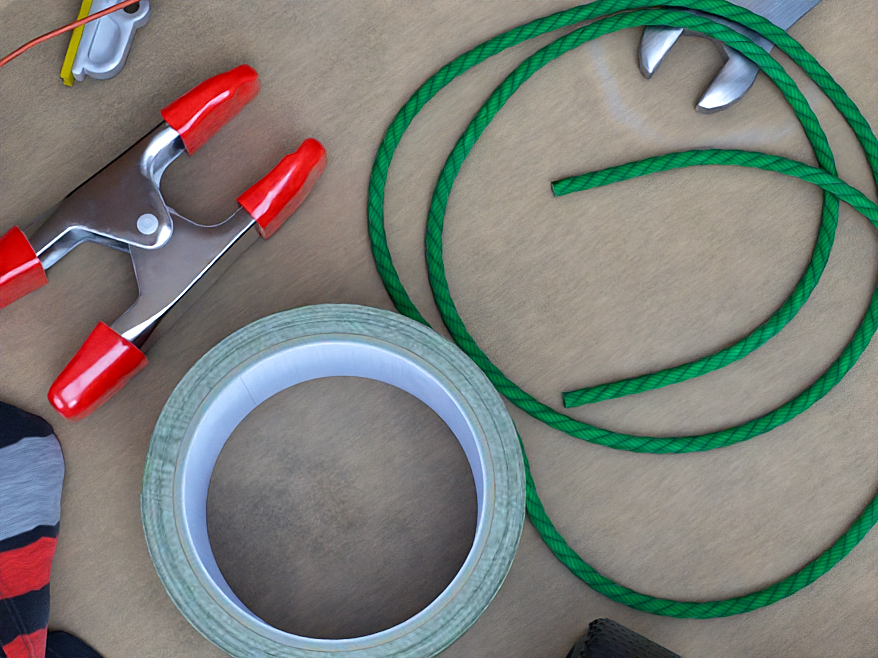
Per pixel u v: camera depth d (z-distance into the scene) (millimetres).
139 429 589
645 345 596
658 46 608
